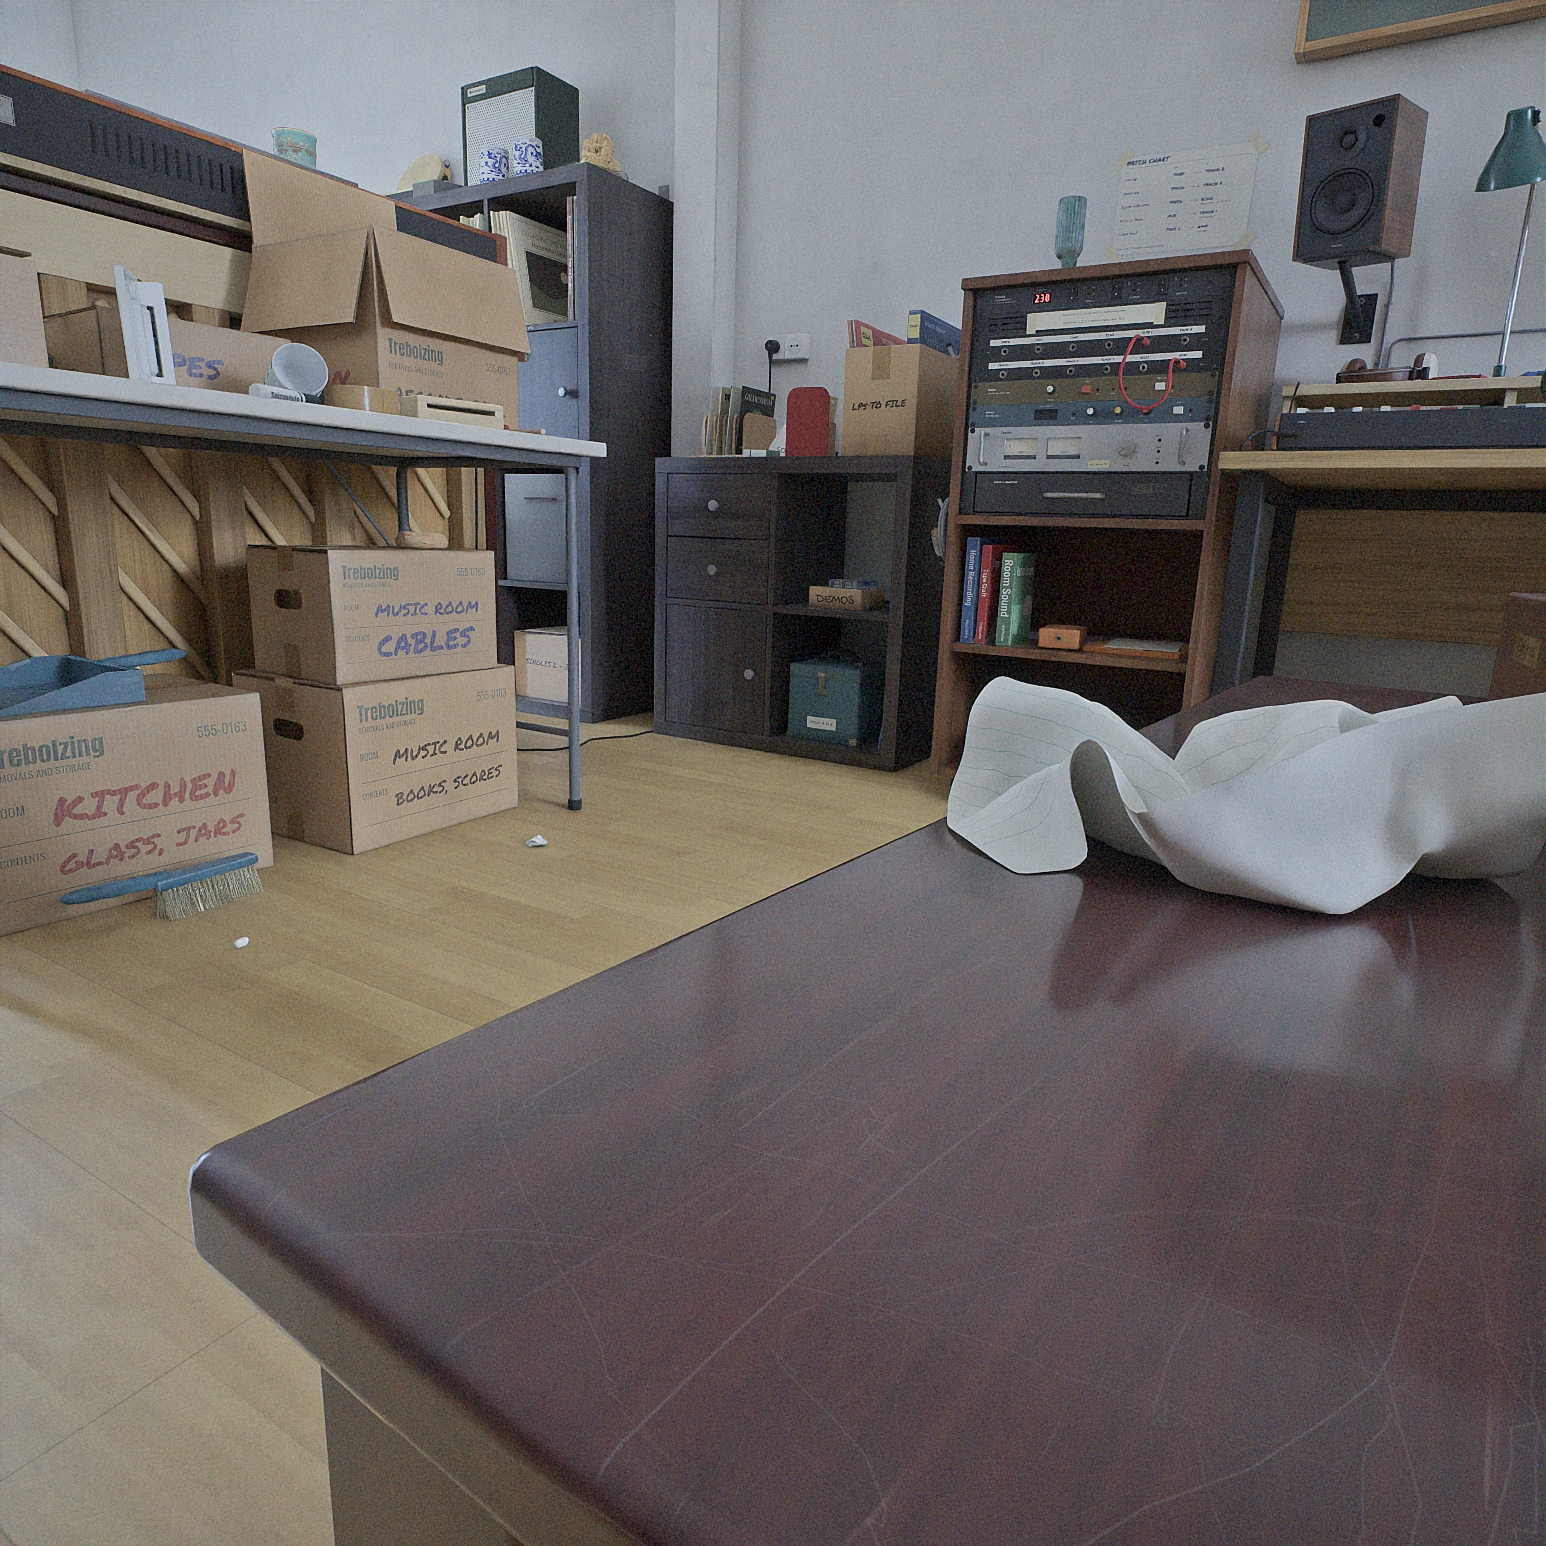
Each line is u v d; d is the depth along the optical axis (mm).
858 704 2630
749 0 2823
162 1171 915
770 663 2687
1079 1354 116
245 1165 145
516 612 3234
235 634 2050
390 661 1815
